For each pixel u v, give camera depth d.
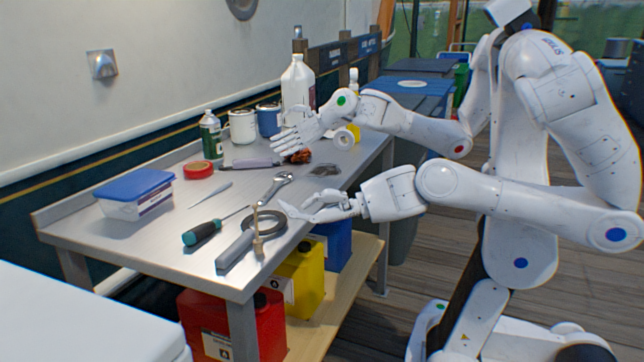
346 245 1.712
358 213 0.798
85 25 1.422
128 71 1.611
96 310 0.555
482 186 0.748
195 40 1.928
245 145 1.493
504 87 0.799
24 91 1.272
